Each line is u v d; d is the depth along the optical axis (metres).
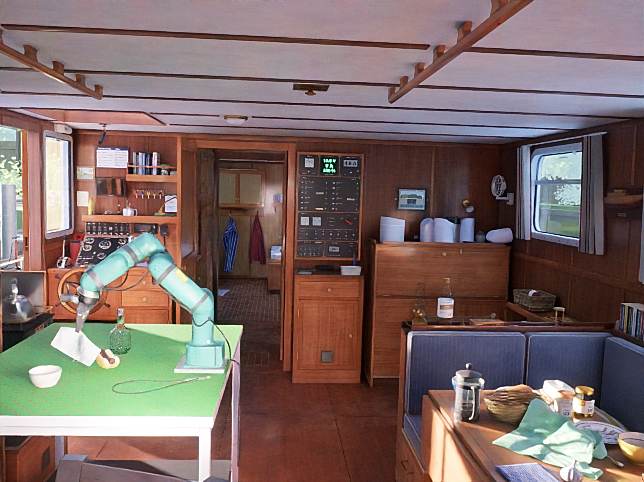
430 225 4.743
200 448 1.717
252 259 9.755
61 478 1.316
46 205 4.156
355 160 4.830
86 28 1.608
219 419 3.937
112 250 4.541
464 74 2.100
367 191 4.940
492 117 3.263
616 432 2.102
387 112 3.187
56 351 2.305
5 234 11.343
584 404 2.269
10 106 3.381
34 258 4.091
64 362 2.168
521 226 4.426
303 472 3.235
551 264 4.043
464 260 4.631
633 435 1.956
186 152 4.293
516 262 4.650
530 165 4.350
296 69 2.100
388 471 3.275
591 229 3.443
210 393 1.892
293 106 3.059
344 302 4.678
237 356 2.803
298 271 4.789
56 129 4.292
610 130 3.363
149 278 4.285
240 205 9.576
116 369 2.106
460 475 2.009
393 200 4.965
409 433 2.889
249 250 9.899
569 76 2.077
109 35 1.687
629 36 1.535
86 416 1.677
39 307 3.124
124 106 3.248
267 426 3.845
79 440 3.549
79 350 2.112
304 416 4.032
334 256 4.895
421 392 2.952
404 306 4.627
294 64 2.016
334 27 1.539
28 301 2.845
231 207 9.806
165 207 4.812
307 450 3.509
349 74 2.164
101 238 4.623
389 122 3.608
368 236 4.977
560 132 3.929
